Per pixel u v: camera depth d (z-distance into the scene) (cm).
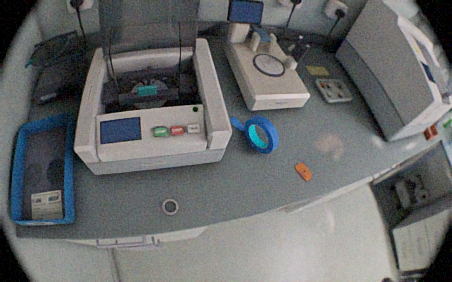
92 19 52.3
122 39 63.6
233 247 123.7
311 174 53.3
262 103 55.8
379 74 63.7
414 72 47.4
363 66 70.7
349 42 74.4
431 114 54.0
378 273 125.2
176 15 63.5
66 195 34.5
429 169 136.6
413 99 50.5
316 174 54.0
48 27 45.2
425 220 103.3
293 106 61.2
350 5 67.9
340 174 55.6
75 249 61.9
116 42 63.7
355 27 68.1
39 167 38.3
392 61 55.8
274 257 124.4
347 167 57.4
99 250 87.6
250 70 57.6
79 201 38.7
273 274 118.5
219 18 69.2
